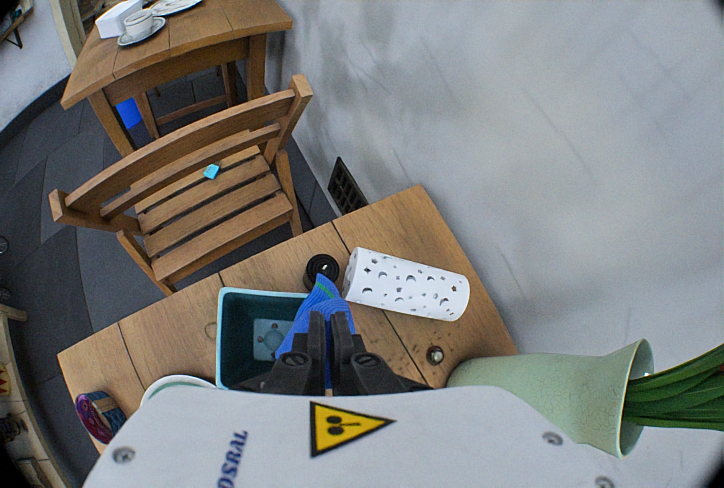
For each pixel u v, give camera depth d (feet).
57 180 2.393
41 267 1.889
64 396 1.420
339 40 1.472
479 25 0.746
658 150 0.422
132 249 1.336
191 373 0.735
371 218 1.187
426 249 1.213
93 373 0.553
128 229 1.351
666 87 0.314
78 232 2.402
